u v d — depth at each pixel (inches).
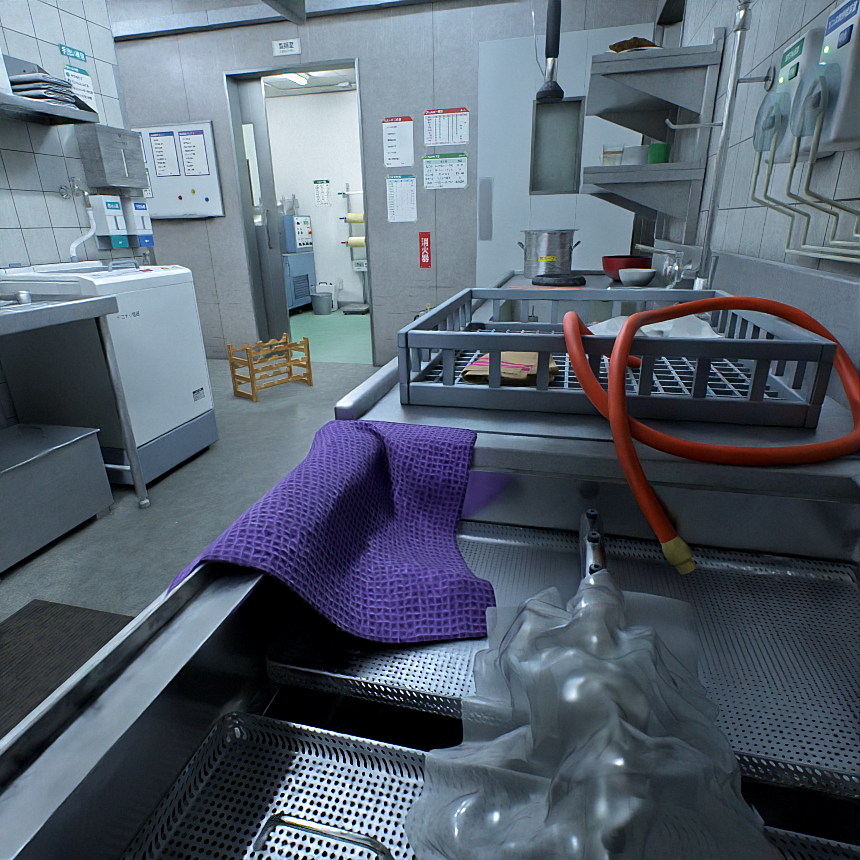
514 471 22.78
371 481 21.86
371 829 12.43
